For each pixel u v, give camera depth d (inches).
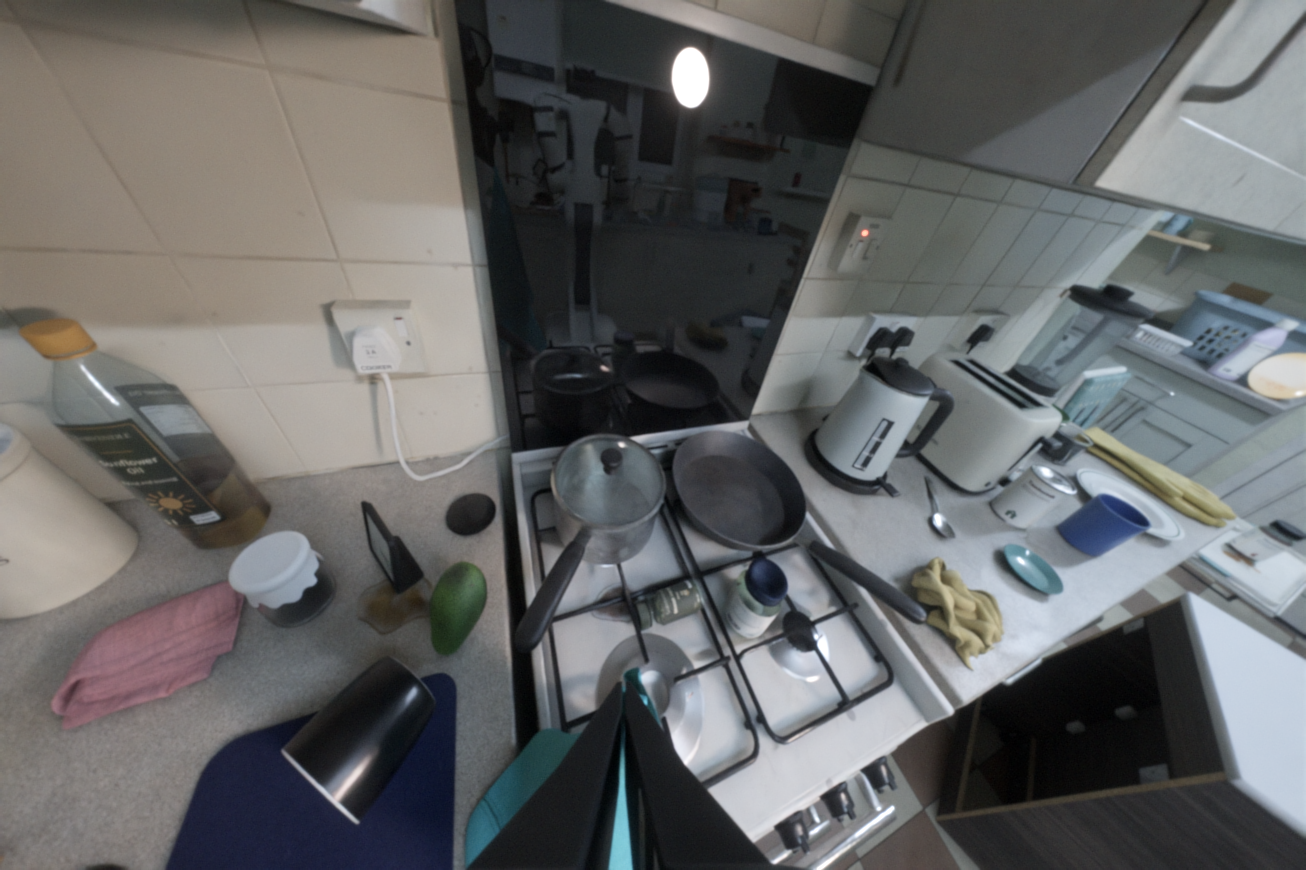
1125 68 12.43
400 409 22.17
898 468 32.85
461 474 24.54
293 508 20.94
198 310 16.03
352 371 19.85
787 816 17.91
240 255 15.45
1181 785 26.62
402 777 13.92
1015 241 32.71
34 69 11.20
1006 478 31.16
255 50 12.38
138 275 14.71
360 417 21.60
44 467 15.01
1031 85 14.56
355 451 22.84
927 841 42.88
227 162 13.70
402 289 18.27
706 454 29.57
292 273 16.38
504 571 20.54
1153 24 11.83
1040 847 35.83
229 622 16.25
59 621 15.66
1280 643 72.65
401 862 12.48
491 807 13.50
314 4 8.83
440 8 13.20
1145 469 37.04
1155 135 12.84
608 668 19.07
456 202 16.87
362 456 23.22
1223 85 12.65
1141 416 76.97
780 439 33.03
